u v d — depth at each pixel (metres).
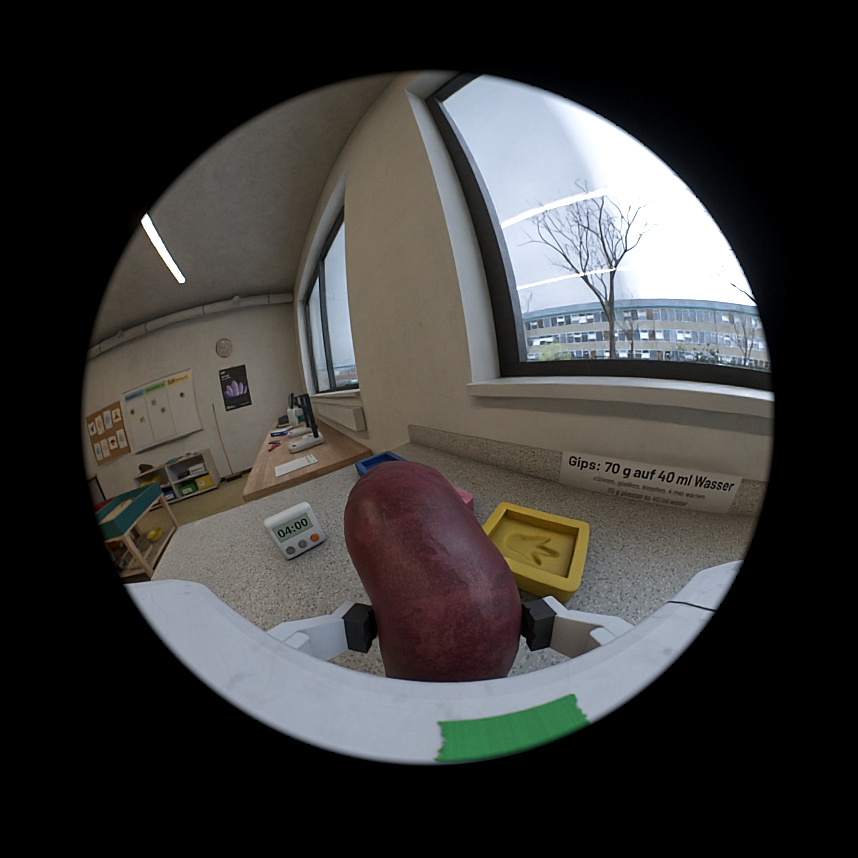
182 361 1.413
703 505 0.071
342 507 0.281
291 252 1.533
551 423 0.269
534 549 0.151
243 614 0.076
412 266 0.395
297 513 0.179
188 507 1.196
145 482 0.806
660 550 0.080
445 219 0.282
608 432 0.201
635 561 0.090
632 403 0.167
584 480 0.224
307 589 0.131
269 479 0.629
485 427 0.373
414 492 0.075
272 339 2.468
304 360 2.362
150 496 0.479
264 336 2.363
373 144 0.295
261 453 0.986
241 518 0.229
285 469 0.715
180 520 0.927
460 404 0.408
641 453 0.164
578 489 0.229
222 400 2.006
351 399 0.934
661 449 0.139
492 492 0.278
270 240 1.167
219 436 1.994
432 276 0.362
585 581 0.102
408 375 0.520
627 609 0.055
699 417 0.089
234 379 2.113
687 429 0.105
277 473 0.676
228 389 2.058
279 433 1.419
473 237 0.347
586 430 0.227
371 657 0.073
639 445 0.166
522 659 0.059
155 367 1.039
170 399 1.313
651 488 0.142
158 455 1.144
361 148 0.348
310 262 1.409
